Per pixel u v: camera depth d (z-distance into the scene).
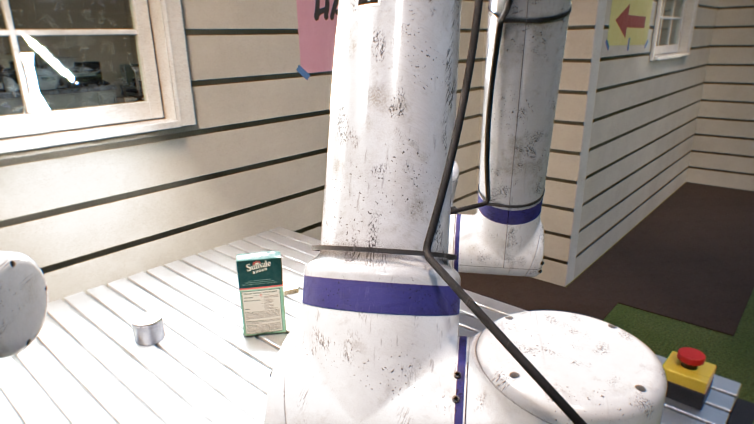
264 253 1.086
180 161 1.650
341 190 0.497
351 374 0.455
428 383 0.454
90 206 1.472
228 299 1.280
